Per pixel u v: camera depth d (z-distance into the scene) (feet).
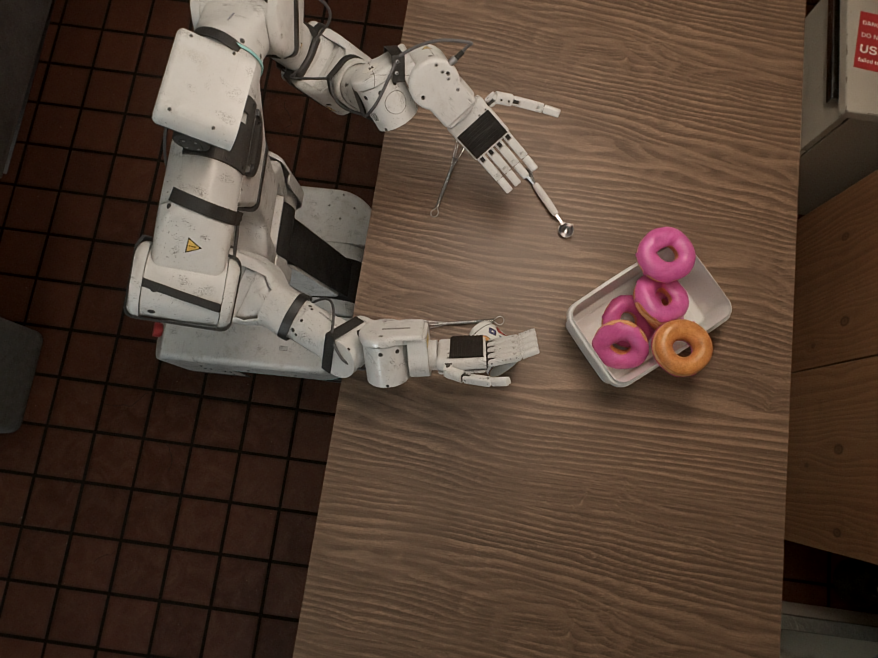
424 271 4.219
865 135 5.086
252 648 6.215
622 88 4.489
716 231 4.294
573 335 4.062
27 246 6.965
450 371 3.434
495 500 3.944
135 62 7.403
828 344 5.481
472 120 3.682
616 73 4.511
